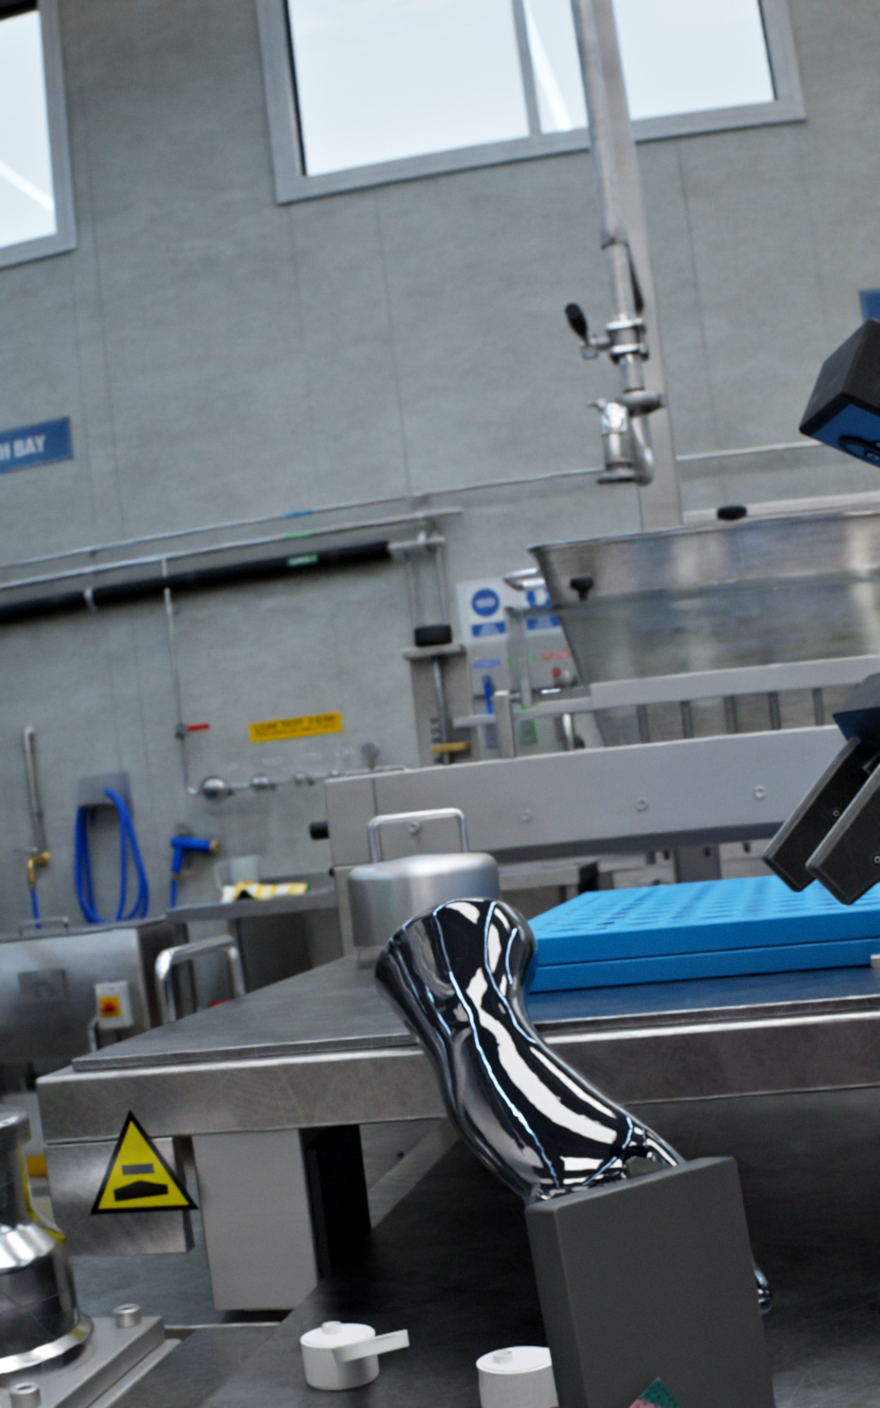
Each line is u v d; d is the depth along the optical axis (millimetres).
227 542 6108
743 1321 451
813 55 5359
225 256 5942
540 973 904
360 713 6095
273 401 5988
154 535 6165
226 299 5967
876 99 5338
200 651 6193
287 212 5865
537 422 5792
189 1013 5685
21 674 6364
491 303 5759
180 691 6233
